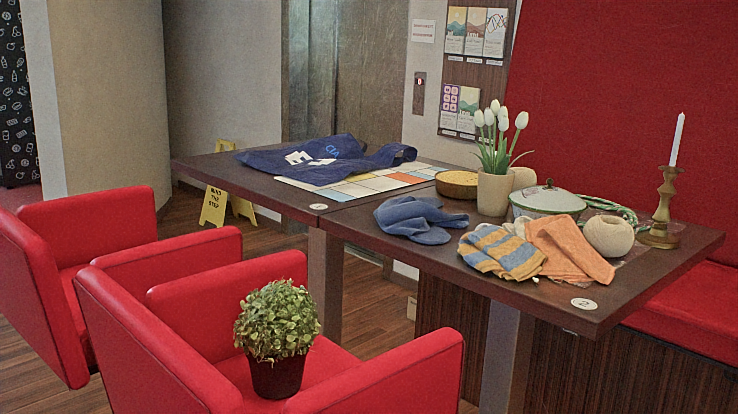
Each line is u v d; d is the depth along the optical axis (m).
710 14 2.088
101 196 1.572
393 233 1.270
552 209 1.221
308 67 3.973
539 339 2.193
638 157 2.272
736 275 2.027
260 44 4.022
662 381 1.906
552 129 2.501
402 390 0.897
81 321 1.278
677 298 1.835
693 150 2.143
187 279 1.113
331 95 3.871
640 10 2.244
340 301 1.936
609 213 1.482
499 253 1.100
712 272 2.040
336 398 0.811
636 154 2.277
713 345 1.707
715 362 1.722
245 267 1.181
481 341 2.381
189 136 4.885
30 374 2.539
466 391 2.484
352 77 3.767
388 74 3.504
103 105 3.499
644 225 1.407
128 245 1.648
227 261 1.379
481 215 1.426
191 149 4.901
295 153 1.840
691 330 1.742
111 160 3.632
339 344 1.984
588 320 0.957
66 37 3.114
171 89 4.945
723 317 1.731
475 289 1.102
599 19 2.347
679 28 2.156
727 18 2.054
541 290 1.049
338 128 3.941
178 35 4.715
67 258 1.539
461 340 0.975
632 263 1.185
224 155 1.871
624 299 1.030
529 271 1.081
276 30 3.881
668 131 2.196
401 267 3.497
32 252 1.078
